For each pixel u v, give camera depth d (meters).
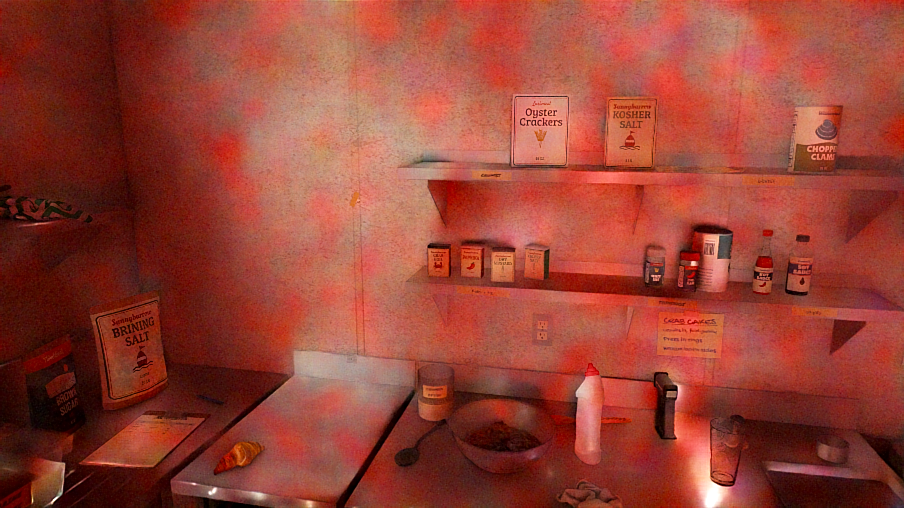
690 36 1.755
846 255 1.785
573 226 1.939
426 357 2.145
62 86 1.956
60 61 1.945
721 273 1.728
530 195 1.949
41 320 1.920
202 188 2.199
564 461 1.678
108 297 2.190
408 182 2.027
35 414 1.723
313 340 2.229
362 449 1.736
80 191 2.046
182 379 2.212
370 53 1.966
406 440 1.787
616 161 1.662
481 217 1.998
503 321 2.056
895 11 1.636
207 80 2.108
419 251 2.069
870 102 1.692
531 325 2.037
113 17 2.136
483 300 2.056
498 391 2.095
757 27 1.714
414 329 2.132
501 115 1.917
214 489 1.556
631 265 1.917
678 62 1.776
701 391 1.943
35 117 1.866
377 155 2.031
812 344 1.856
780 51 1.714
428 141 1.984
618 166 1.663
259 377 2.232
